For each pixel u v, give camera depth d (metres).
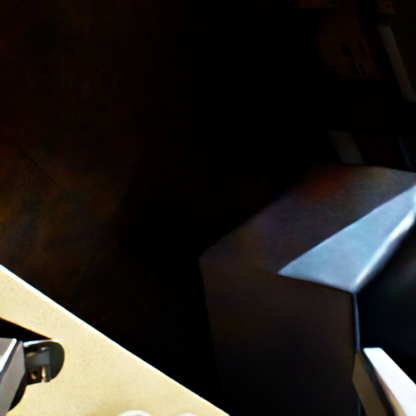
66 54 1.580
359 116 2.480
